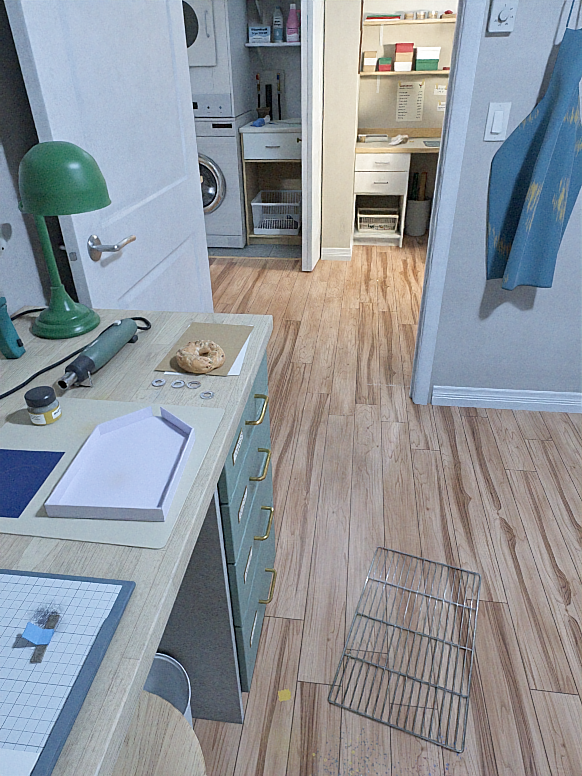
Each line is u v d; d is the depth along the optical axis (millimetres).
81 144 1231
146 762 677
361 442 2204
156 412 872
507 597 1566
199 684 1209
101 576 599
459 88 1774
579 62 1611
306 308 3394
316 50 3309
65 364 1020
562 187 1824
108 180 1365
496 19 1659
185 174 1903
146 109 1550
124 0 1384
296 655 1424
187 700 1071
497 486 1967
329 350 2902
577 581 1610
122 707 479
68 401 905
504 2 1635
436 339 2273
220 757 1221
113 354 1006
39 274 1353
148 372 989
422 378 2367
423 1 4051
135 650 523
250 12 4224
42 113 1103
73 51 1180
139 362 1022
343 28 3402
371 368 2726
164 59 1649
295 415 2378
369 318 3248
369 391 2539
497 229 1990
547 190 1846
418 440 2209
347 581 1621
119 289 1460
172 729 708
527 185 1896
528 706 1306
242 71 4100
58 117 1139
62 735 447
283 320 3244
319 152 3736
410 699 1313
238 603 1067
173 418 828
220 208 4305
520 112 1799
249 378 974
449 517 1839
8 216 1224
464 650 1429
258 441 1177
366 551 1718
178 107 1794
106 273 1384
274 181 4786
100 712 475
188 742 694
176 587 613
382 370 2707
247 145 4127
